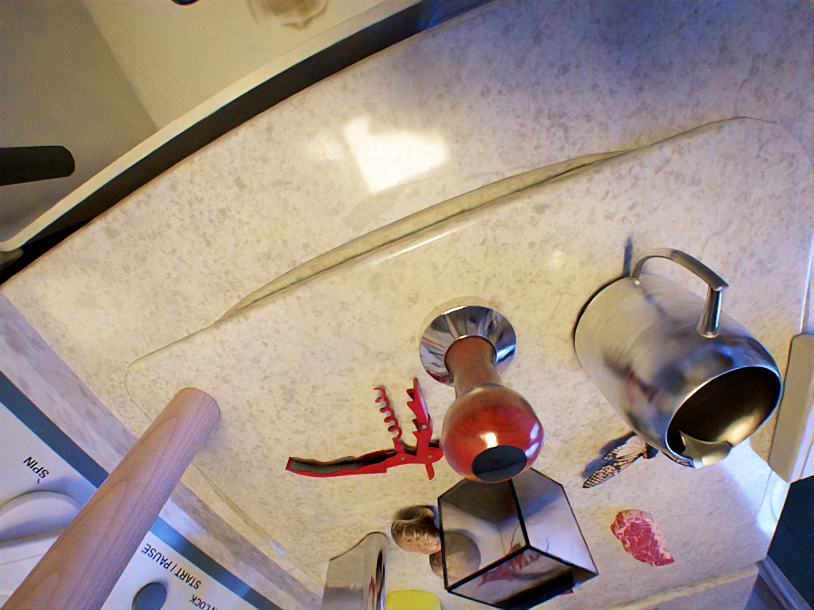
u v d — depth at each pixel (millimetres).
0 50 292
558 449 260
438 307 201
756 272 194
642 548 320
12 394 196
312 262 205
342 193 181
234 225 188
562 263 193
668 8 141
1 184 226
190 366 224
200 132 247
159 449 184
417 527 264
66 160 272
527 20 145
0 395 190
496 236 186
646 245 187
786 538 1159
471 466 130
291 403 237
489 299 202
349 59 257
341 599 282
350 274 195
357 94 160
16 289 204
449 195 182
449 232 185
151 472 172
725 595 428
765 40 144
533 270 195
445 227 186
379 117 165
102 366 232
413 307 205
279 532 312
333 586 302
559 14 144
